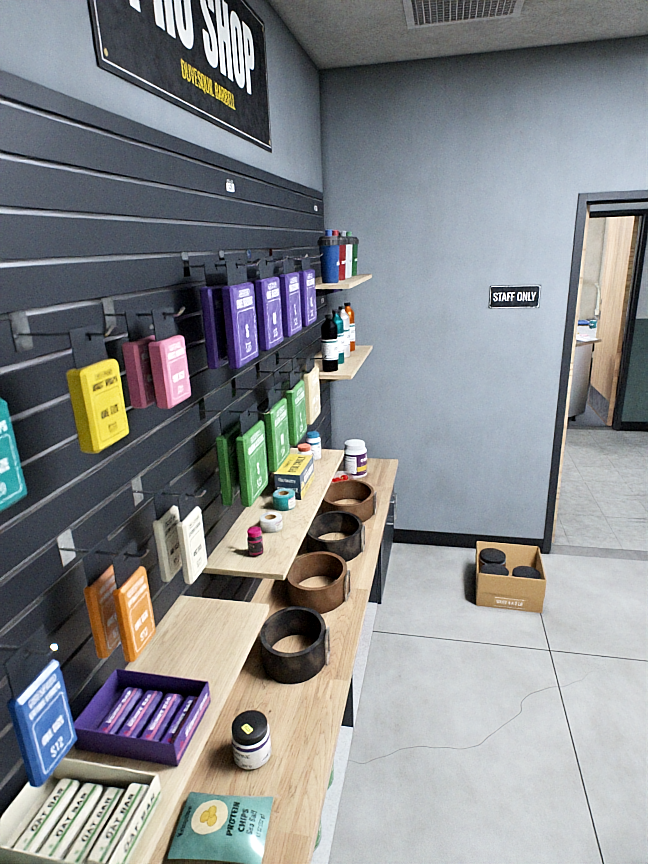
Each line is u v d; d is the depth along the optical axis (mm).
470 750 2092
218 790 1313
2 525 844
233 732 1350
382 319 3129
